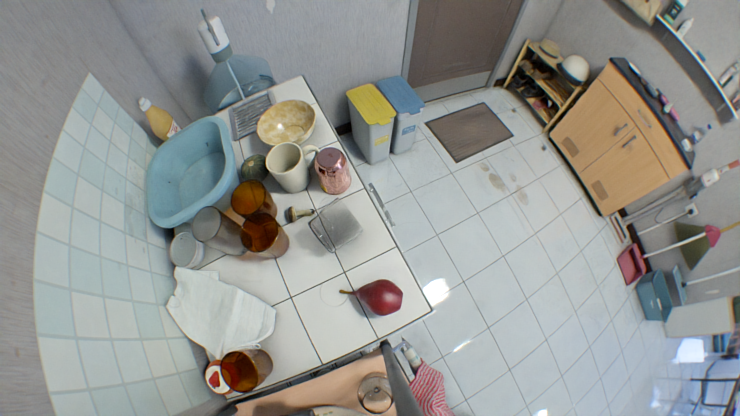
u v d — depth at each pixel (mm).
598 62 1101
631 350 1126
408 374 1149
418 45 1172
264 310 459
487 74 1655
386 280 457
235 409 389
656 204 1074
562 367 1134
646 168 930
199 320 447
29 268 101
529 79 1664
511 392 1102
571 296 1281
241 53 782
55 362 96
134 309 303
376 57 1146
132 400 195
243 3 594
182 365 358
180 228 525
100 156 306
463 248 1374
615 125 1035
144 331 304
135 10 356
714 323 604
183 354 379
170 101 716
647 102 746
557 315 1245
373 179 1497
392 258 519
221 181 436
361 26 932
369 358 452
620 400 998
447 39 1196
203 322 446
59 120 178
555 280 1316
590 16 926
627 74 787
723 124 388
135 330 283
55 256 157
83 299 192
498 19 1136
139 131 477
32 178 122
